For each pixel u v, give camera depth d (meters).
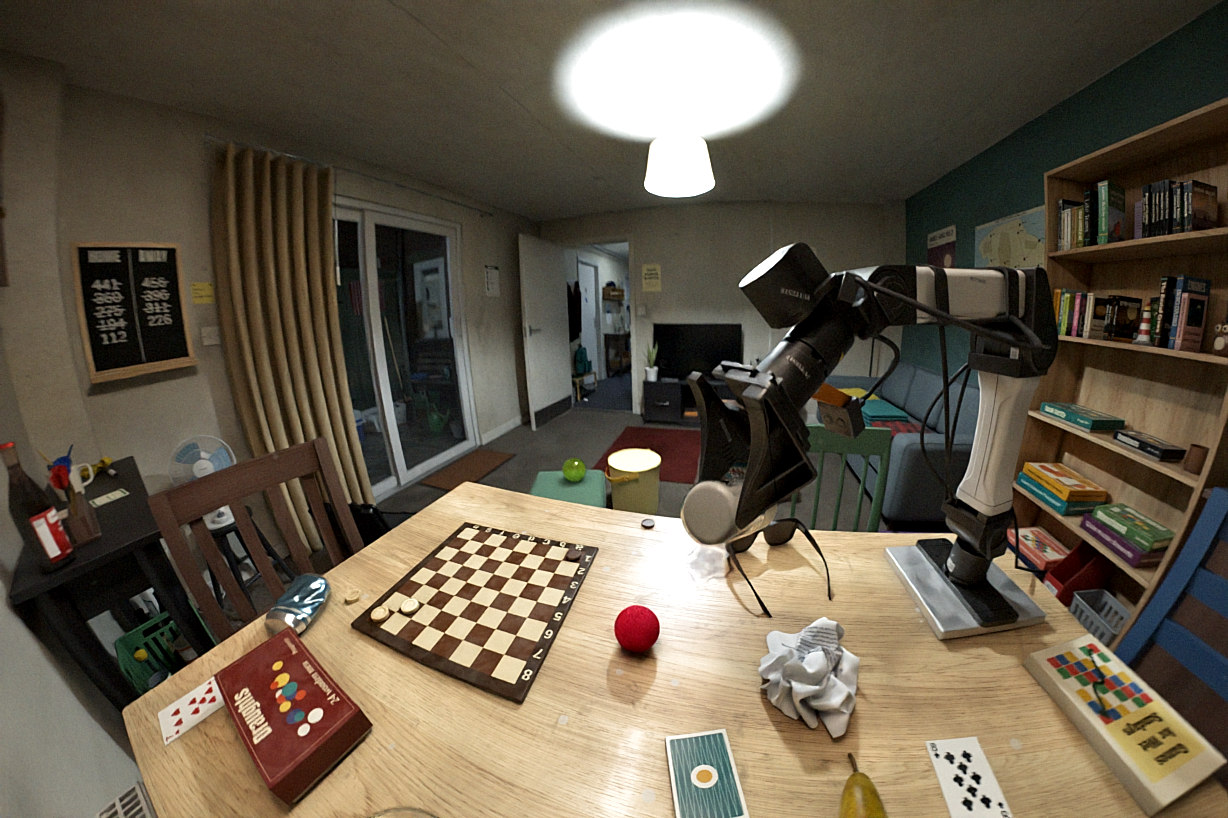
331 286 1.517
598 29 0.976
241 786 0.139
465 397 2.905
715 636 0.394
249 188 1.008
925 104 1.184
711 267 3.403
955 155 1.582
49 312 0.407
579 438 3.245
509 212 3.252
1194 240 0.355
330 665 0.301
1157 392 0.583
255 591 1.074
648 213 3.456
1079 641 0.220
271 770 0.148
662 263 3.540
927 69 0.949
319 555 1.410
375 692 0.283
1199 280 0.379
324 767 0.181
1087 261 0.833
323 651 0.317
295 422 1.353
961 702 0.232
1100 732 0.126
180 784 0.112
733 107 1.521
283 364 1.286
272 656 0.256
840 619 0.390
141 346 0.757
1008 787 0.138
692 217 3.337
